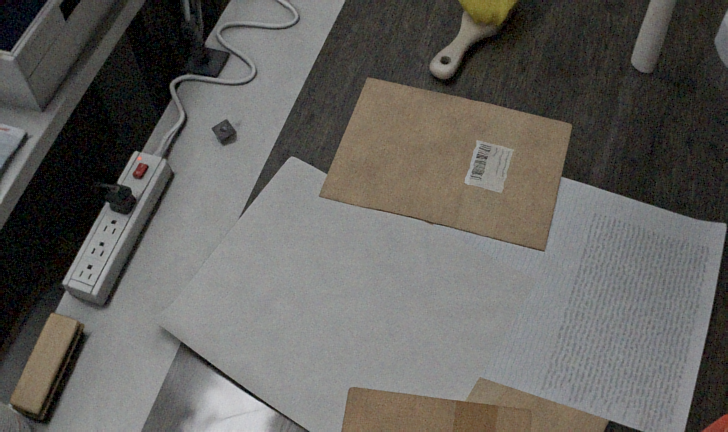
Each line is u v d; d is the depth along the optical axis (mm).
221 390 943
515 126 1115
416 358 950
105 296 1001
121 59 1464
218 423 922
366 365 947
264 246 1037
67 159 1176
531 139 1103
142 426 923
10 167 946
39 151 973
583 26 1212
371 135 1115
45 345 942
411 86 1161
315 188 1078
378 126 1123
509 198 1053
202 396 939
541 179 1070
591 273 996
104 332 985
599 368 933
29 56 926
